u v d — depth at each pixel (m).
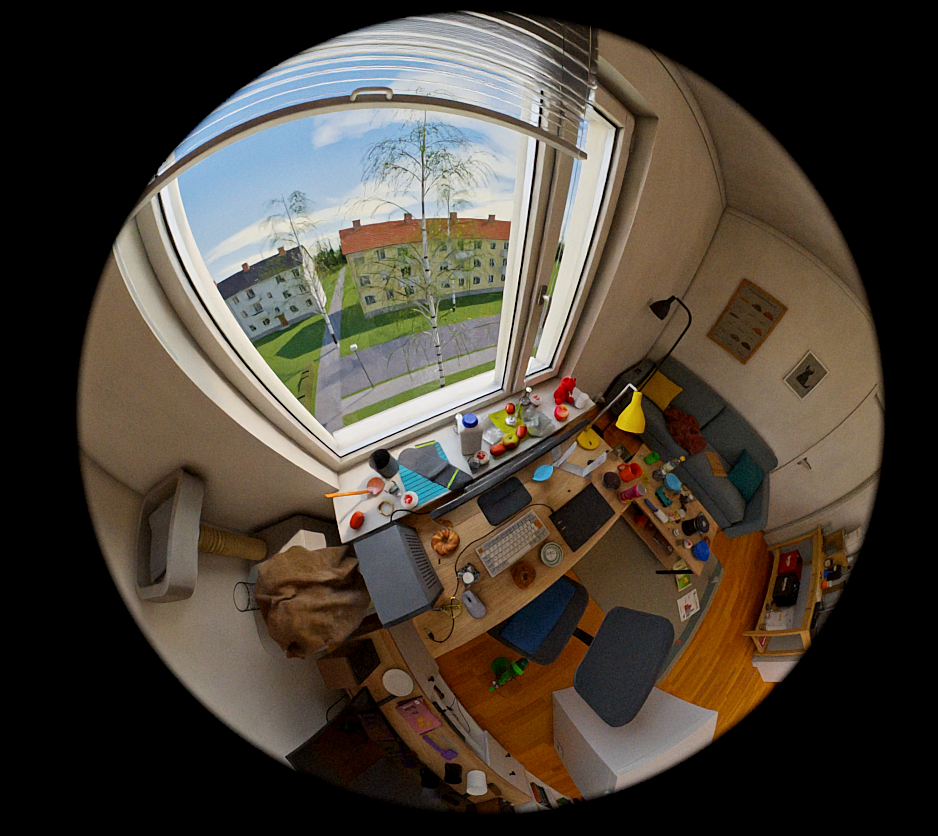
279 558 0.314
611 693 0.215
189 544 0.135
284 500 0.519
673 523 0.912
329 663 0.317
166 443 0.152
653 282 0.804
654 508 0.966
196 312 0.150
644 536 1.094
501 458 0.793
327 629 0.258
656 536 1.063
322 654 0.420
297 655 0.177
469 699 0.548
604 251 0.583
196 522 0.178
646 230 0.481
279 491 0.480
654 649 0.252
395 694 0.359
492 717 0.452
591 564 1.121
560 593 0.709
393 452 0.792
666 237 0.558
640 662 0.248
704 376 1.420
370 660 0.426
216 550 0.262
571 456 0.934
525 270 0.530
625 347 1.289
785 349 0.585
